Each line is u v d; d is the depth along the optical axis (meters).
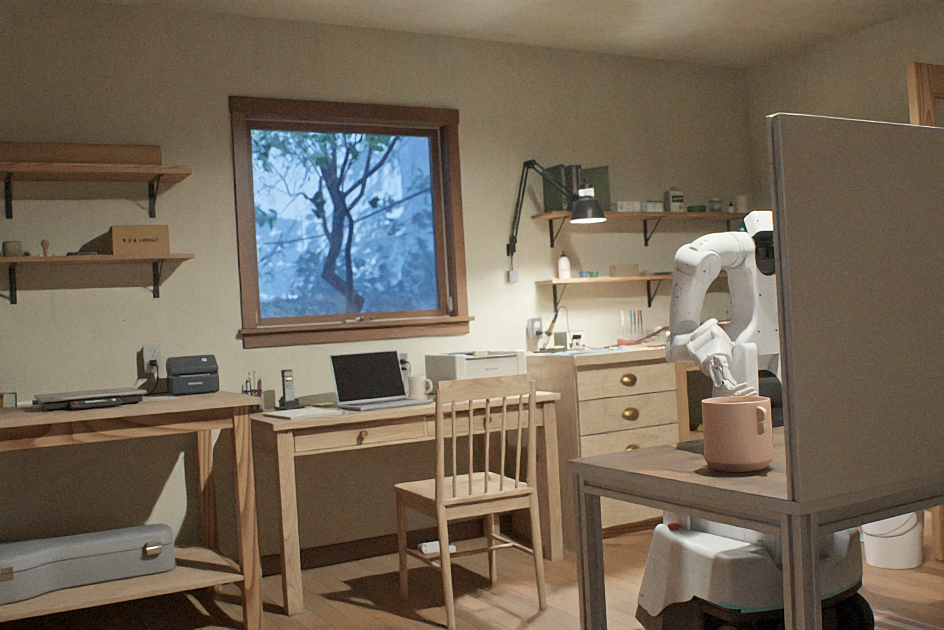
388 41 4.509
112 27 3.890
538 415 4.128
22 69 3.716
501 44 4.818
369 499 4.397
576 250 5.010
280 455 3.542
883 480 1.810
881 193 1.830
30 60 3.731
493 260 4.759
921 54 4.611
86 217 3.824
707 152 5.486
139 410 3.183
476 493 3.413
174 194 4.000
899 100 4.739
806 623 1.719
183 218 4.016
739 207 5.446
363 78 4.441
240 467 3.386
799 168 1.717
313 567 4.245
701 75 5.482
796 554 1.726
